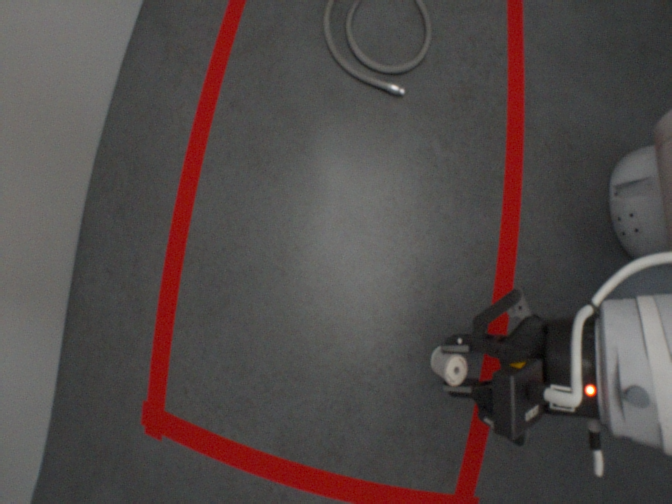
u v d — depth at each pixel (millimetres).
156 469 503
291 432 507
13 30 378
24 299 443
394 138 547
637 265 233
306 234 536
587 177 534
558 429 492
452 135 546
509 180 536
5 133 385
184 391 516
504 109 549
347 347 518
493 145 543
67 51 448
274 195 543
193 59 573
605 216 525
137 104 568
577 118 545
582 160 537
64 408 516
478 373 508
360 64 562
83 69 485
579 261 519
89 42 485
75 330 530
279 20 575
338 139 549
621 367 185
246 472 501
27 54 395
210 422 511
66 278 526
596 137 541
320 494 495
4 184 392
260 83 563
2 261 404
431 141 545
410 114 551
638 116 543
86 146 530
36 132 423
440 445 498
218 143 554
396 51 563
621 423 190
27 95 402
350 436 504
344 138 549
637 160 487
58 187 480
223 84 565
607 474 480
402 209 536
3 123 381
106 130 566
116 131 565
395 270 527
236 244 537
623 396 180
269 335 522
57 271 502
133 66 578
